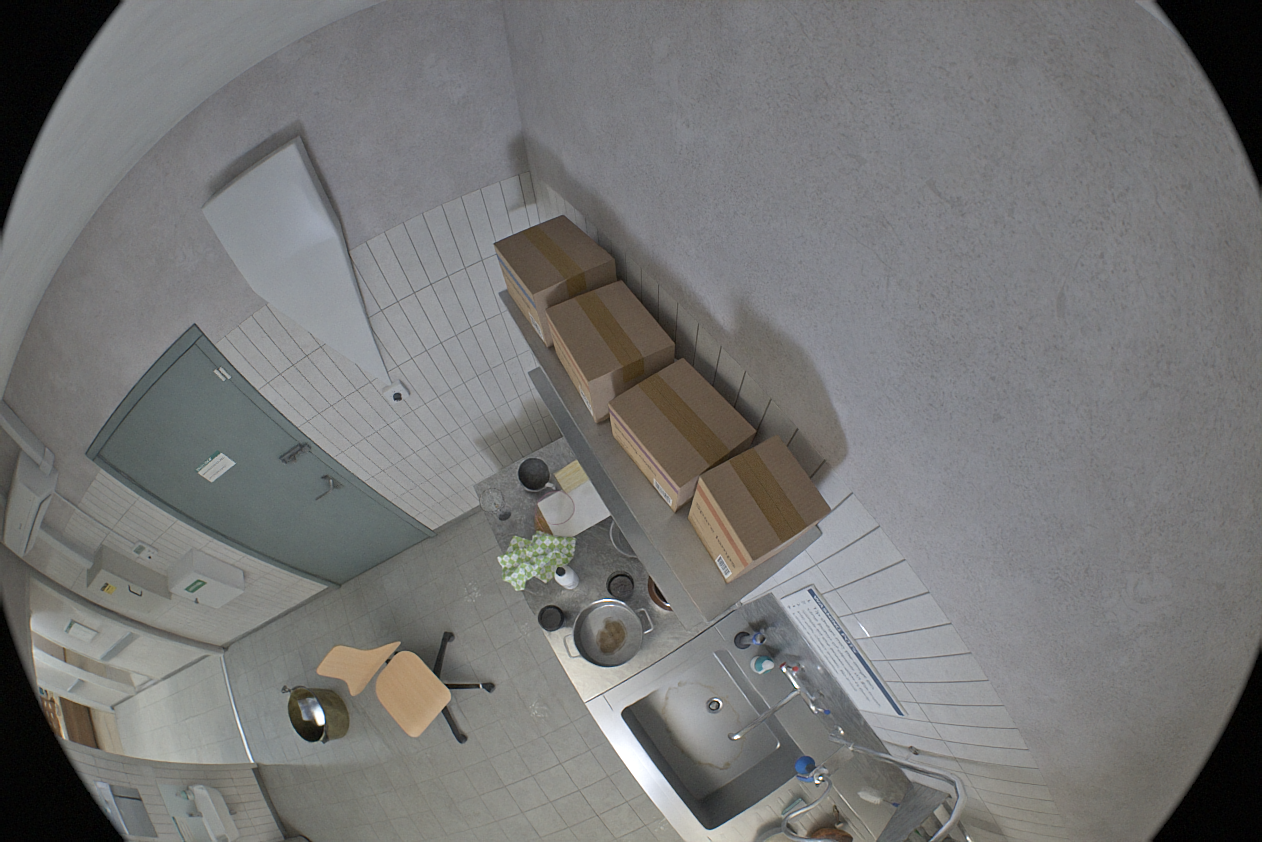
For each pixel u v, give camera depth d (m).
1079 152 0.113
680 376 0.726
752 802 1.026
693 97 0.429
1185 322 0.078
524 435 2.257
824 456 0.586
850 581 0.658
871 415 0.458
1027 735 0.286
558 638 1.390
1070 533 0.229
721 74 0.367
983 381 0.292
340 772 1.493
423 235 1.112
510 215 1.245
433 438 1.838
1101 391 0.174
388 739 1.705
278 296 0.841
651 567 1.006
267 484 1.334
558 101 0.738
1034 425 0.251
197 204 0.524
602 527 1.631
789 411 0.619
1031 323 0.222
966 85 0.163
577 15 0.489
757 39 0.294
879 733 0.768
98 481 0.558
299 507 1.557
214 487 1.116
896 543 0.503
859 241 0.354
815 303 0.459
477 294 1.414
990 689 0.369
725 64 0.351
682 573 0.657
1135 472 0.150
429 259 1.189
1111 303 0.142
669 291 0.780
